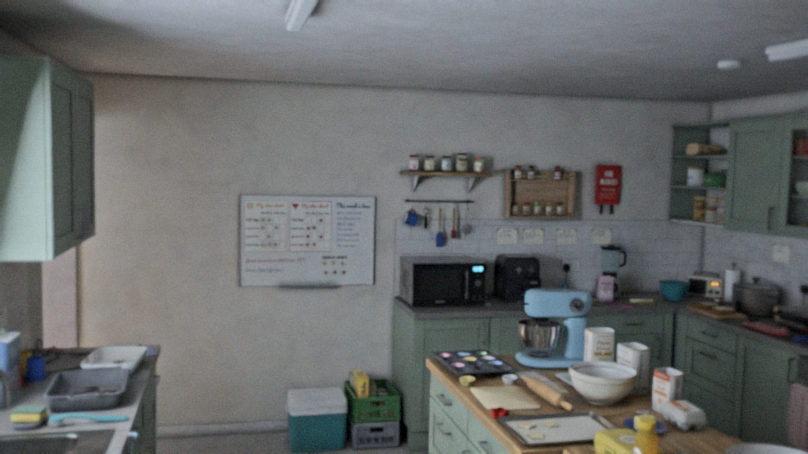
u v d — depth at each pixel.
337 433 4.772
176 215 4.838
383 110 5.093
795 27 2.730
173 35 3.214
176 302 4.884
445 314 4.685
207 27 3.001
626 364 3.092
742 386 4.448
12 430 2.502
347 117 5.040
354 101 5.042
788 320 4.445
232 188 4.905
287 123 4.951
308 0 2.173
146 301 4.840
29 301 3.609
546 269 5.464
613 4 2.415
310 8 2.284
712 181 5.220
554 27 2.827
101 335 4.794
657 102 5.564
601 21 2.694
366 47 3.411
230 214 4.916
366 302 5.180
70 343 4.736
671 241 5.683
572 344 3.523
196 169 4.842
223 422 5.022
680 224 5.688
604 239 5.550
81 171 3.265
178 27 3.018
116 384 3.022
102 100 4.677
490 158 5.299
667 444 2.512
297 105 4.956
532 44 3.224
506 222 5.361
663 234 5.662
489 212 5.332
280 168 4.966
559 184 5.426
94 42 3.463
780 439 4.152
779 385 4.160
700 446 2.501
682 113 5.620
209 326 4.946
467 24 2.807
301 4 2.235
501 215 5.355
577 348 3.524
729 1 2.339
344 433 4.791
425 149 5.184
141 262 4.813
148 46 3.543
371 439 4.819
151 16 2.801
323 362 5.145
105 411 2.709
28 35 3.313
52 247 2.697
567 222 5.471
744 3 2.362
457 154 5.138
